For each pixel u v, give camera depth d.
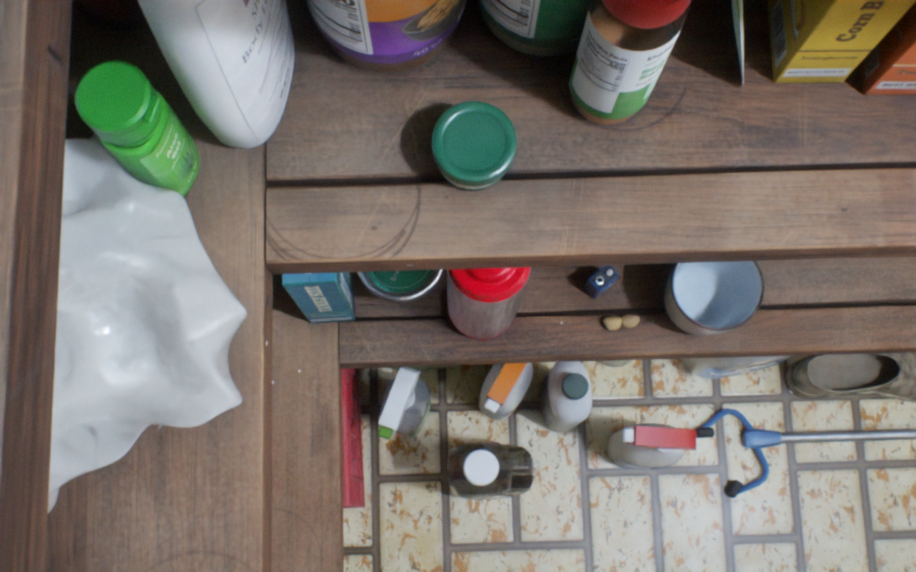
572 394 1.395
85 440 0.587
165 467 0.639
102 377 0.615
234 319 0.621
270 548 0.658
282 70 0.637
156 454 0.640
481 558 1.581
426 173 0.677
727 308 1.110
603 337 1.115
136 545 0.629
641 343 1.113
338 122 0.683
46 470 0.294
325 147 0.679
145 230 0.615
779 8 0.673
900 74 0.654
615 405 1.626
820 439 1.597
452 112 0.650
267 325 0.670
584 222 0.669
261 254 0.665
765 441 1.593
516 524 1.591
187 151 0.638
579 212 0.671
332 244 0.666
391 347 1.113
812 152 0.678
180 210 0.637
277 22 0.604
